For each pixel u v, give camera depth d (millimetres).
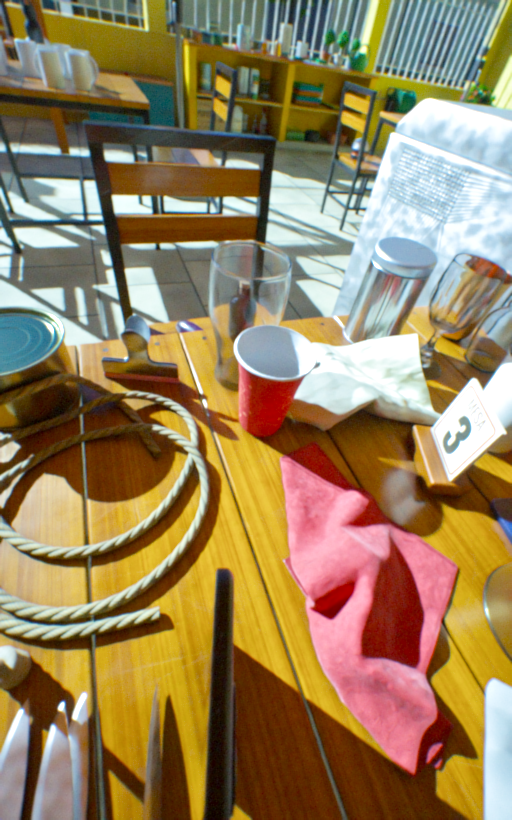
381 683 231
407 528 339
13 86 1445
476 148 874
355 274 1310
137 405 394
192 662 245
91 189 2671
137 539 296
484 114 840
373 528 318
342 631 247
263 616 270
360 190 3169
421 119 957
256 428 374
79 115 3940
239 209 2836
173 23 2156
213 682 115
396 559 308
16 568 268
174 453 359
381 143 5421
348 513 313
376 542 300
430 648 264
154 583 271
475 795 220
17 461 328
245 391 338
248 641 258
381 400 390
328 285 2166
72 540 288
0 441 322
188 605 268
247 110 4399
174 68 3943
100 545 280
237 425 395
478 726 244
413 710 227
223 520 318
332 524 310
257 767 215
